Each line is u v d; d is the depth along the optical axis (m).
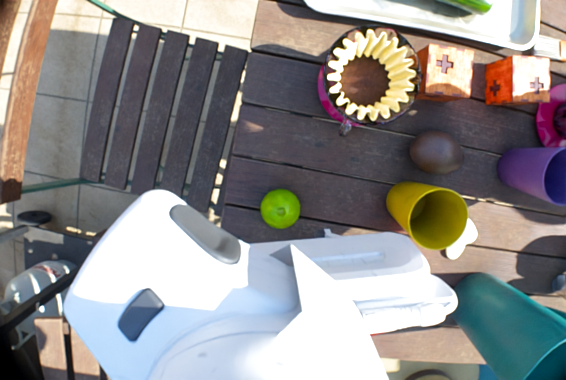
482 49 0.414
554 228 0.453
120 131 0.671
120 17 0.640
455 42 0.415
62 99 1.101
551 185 0.387
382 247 0.200
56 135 1.119
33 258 1.067
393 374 0.884
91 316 0.100
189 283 0.094
